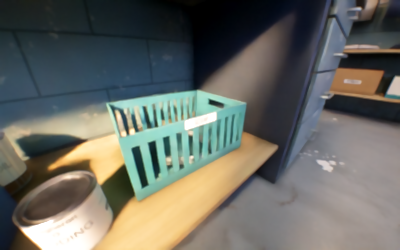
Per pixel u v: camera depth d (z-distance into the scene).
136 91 0.708
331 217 0.502
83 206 0.224
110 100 0.641
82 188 0.250
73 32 0.486
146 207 0.333
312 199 0.577
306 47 0.426
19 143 0.476
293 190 0.622
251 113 0.648
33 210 0.206
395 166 0.743
